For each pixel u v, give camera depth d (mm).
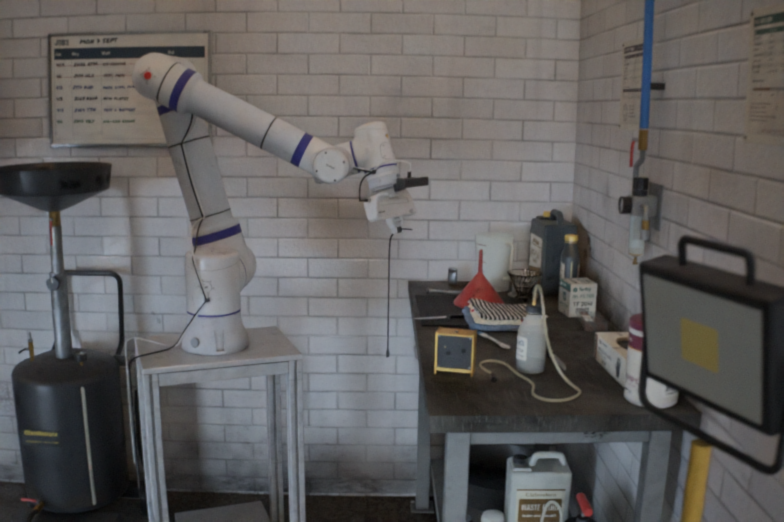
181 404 3023
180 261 2911
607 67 2443
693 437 1722
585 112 2720
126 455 2756
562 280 2490
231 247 2347
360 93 2810
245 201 2875
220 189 2349
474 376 1883
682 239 963
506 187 2892
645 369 1060
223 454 3068
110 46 2736
